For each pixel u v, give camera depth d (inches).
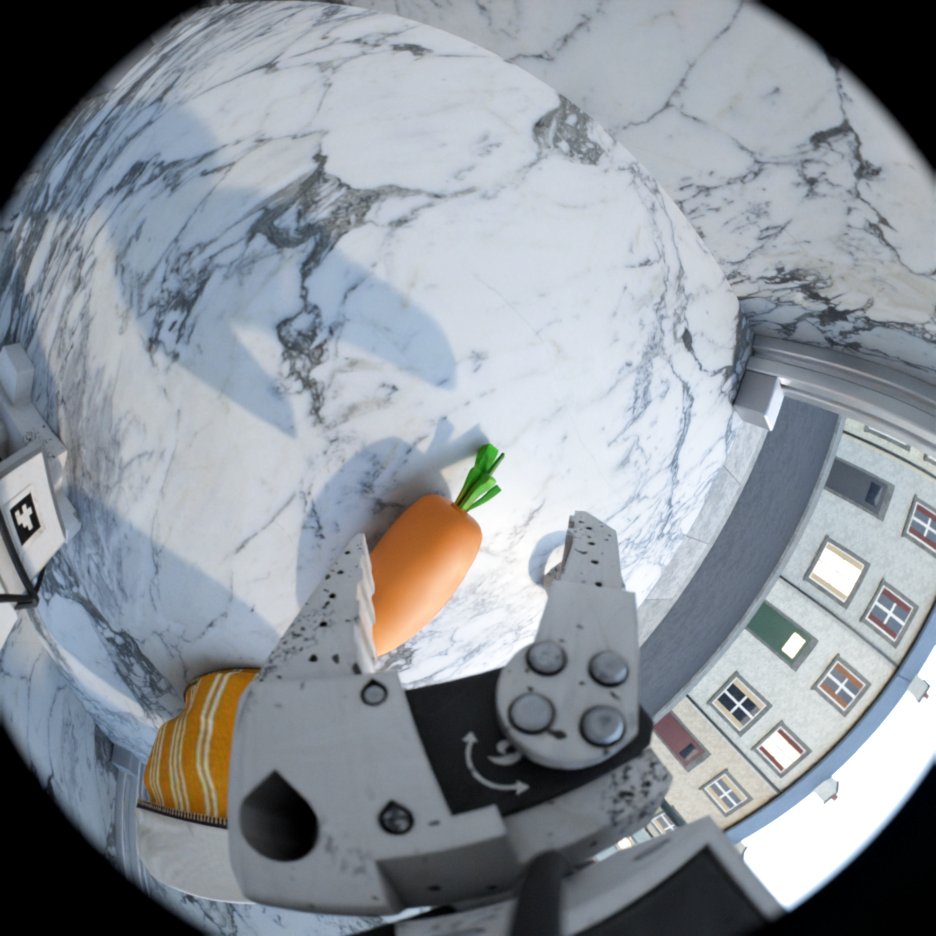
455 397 5.43
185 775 2.24
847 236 2.19
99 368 2.62
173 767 2.24
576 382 6.20
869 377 4.30
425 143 3.43
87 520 3.13
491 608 7.85
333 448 4.97
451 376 5.26
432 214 4.06
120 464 3.34
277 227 3.29
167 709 5.20
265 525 4.94
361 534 3.88
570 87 3.15
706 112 2.21
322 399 4.61
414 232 4.10
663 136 3.44
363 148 3.16
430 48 2.30
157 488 3.83
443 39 2.20
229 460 4.31
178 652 4.91
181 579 4.51
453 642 7.89
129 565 3.86
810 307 5.00
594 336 5.95
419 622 4.92
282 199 3.11
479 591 7.43
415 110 3.05
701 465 9.30
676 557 82.07
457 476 6.02
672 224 5.53
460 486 6.13
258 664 5.93
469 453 5.93
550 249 4.94
